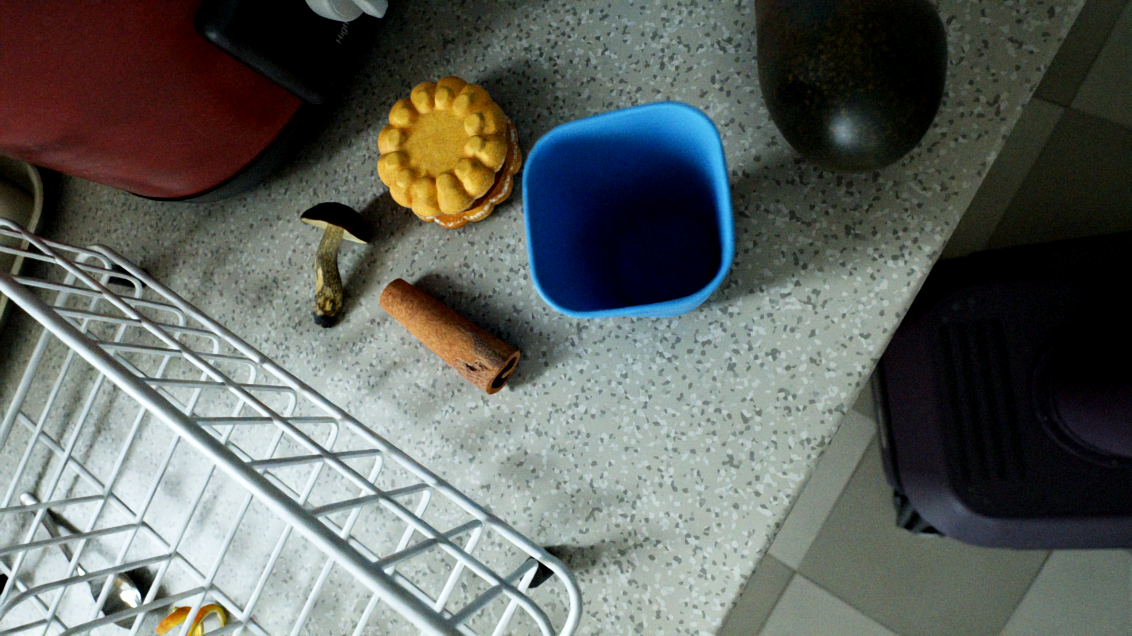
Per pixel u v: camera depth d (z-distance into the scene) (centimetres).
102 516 37.9
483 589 29.6
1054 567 96.4
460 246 31.3
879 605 103.7
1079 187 98.8
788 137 23.0
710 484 26.7
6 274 24.6
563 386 29.1
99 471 38.2
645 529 27.4
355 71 34.1
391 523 31.5
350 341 33.0
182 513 35.9
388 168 29.4
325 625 32.3
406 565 31.0
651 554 27.3
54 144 25.5
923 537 102.3
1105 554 94.5
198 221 37.0
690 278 27.3
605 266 26.7
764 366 26.3
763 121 27.0
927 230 24.7
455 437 30.7
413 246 32.2
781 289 26.3
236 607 31.8
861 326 25.2
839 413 25.3
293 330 34.2
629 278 28.2
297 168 34.9
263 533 33.9
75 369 39.5
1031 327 82.5
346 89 34.2
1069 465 80.2
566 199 22.4
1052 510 80.4
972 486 83.4
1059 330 81.5
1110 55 98.7
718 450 26.7
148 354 37.6
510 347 28.6
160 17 23.2
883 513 104.4
